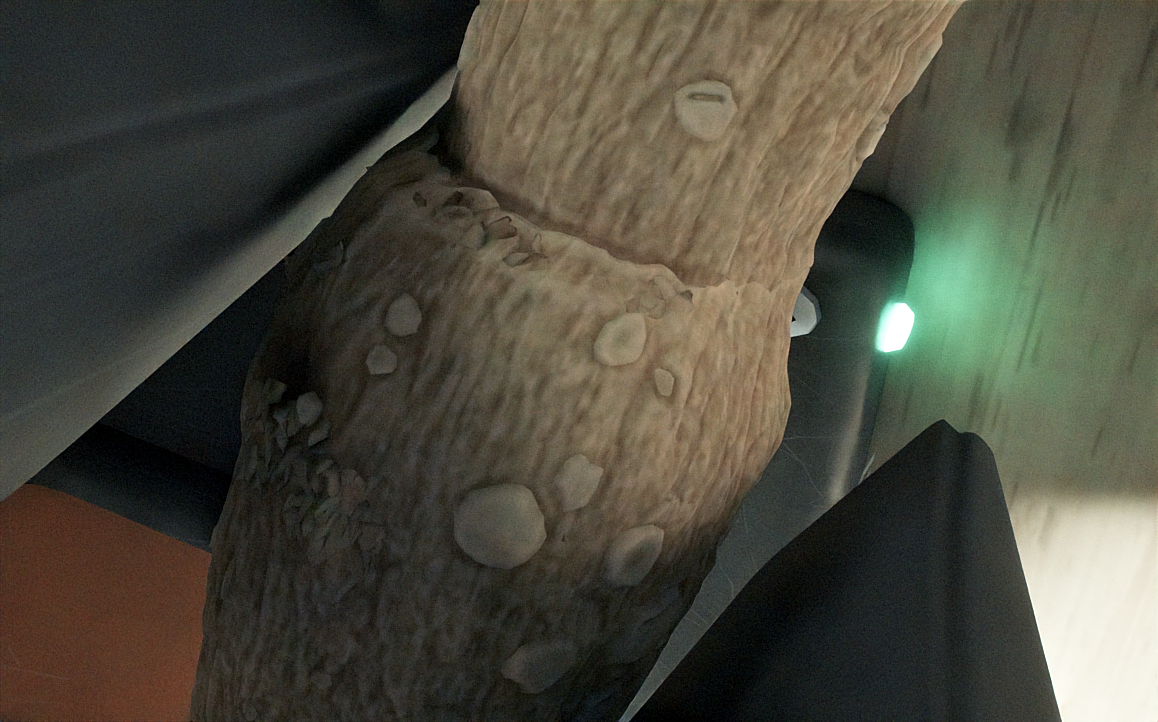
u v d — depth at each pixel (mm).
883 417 223
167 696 185
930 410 219
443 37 80
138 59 57
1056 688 234
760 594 88
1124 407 207
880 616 72
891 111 79
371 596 74
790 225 76
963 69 193
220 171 63
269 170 68
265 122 62
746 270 75
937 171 201
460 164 76
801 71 72
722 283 74
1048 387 210
